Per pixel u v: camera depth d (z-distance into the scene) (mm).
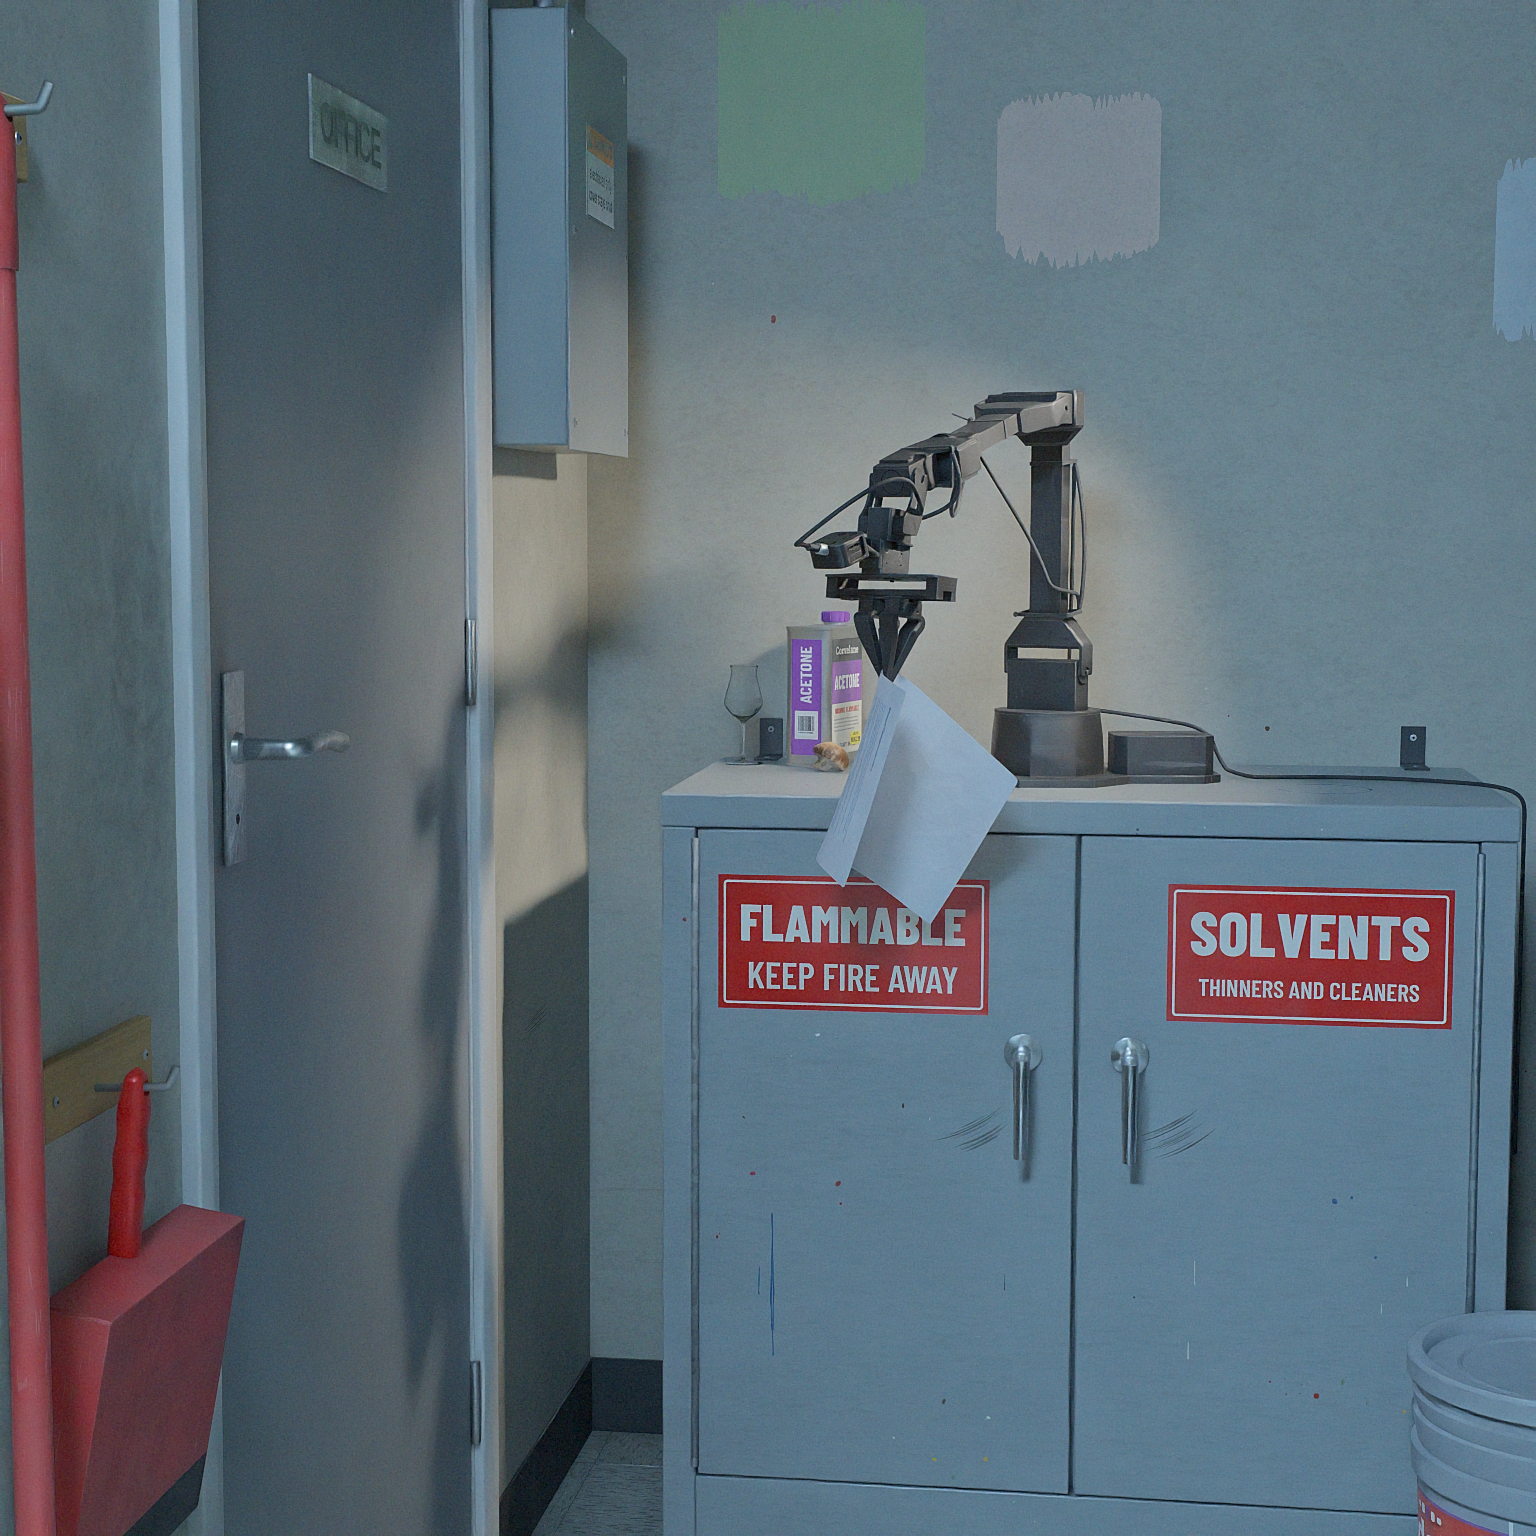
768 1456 2877
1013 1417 2833
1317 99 3101
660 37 3207
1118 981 2772
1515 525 3113
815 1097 2832
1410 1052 2734
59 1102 1636
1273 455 3147
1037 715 2935
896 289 3194
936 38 3159
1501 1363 2578
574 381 2752
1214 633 3176
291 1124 2141
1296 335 3130
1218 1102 2769
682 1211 2866
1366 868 2723
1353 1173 2755
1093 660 3201
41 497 1623
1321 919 2735
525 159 2718
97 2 1702
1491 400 3104
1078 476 2945
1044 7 3137
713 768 3110
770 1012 2830
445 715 2608
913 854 2725
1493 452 3109
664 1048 2852
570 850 3206
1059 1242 2808
